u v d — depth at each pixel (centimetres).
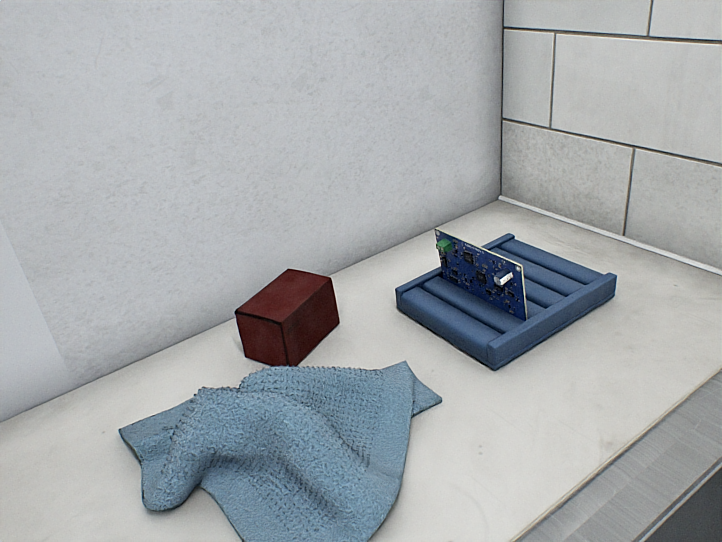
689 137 54.6
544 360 48.8
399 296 55.6
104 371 53.6
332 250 63.8
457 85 66.2
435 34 62.1
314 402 42.1
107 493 41.8
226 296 58.1
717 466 38.4
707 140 53.4
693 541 39.3
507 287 49.7
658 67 54.5
